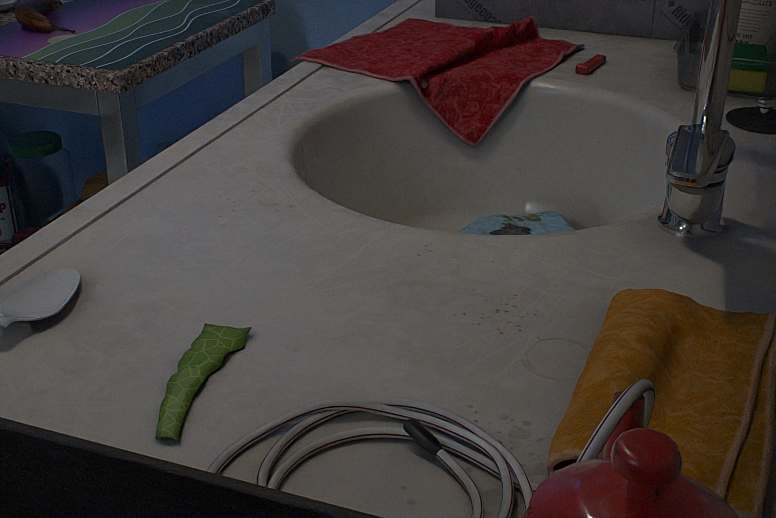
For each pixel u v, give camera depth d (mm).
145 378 659
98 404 633
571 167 1216
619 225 866
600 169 1189
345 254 816
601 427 409
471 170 1254
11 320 689
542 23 1433
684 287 770
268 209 891
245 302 747
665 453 337
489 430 612
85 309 737
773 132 1061
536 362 678
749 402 617
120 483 268
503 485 553
